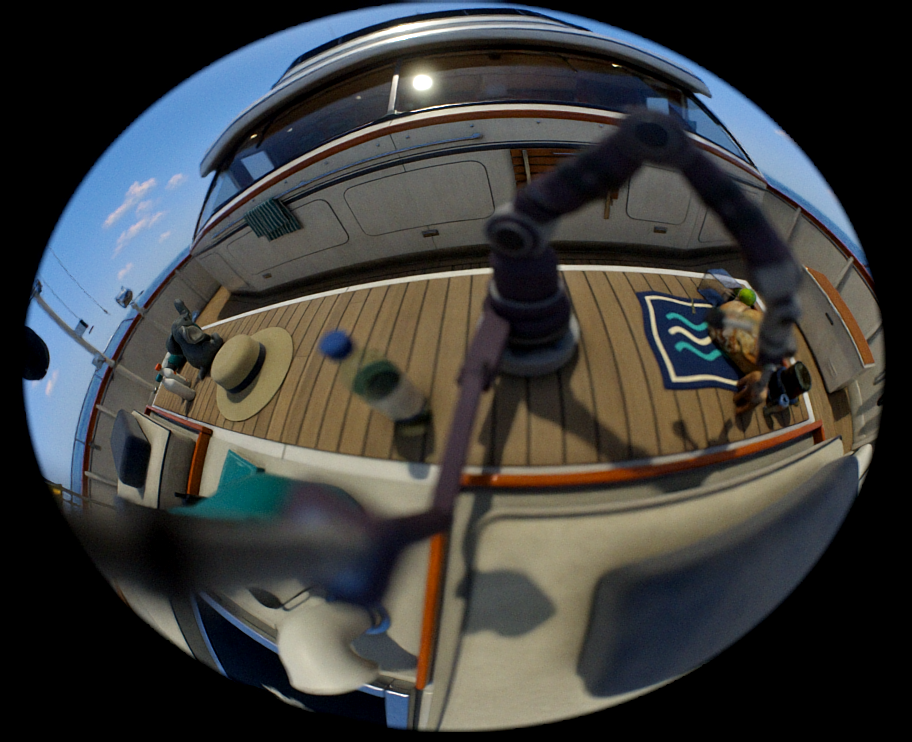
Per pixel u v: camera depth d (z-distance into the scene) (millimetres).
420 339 527
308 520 84
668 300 452
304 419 479
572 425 372
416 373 484
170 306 2085
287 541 53
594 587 151
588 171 141
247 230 1324
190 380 696
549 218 207
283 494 231
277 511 196
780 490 114
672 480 278
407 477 384
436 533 177
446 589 264
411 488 368
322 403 491
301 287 1950
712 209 93
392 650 180
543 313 326
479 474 333
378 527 80
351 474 403
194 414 584
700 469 272
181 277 2181
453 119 731
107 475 667
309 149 926
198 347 634
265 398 528
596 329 454
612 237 1305
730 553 73
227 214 1135
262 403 523
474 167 1012
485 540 215
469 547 299
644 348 410
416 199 1229
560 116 631
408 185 1137
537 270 277
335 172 973
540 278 284
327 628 144
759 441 223
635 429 341
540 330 347
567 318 353
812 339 585
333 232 1443
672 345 396
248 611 214
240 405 531
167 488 351
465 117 716
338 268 1769
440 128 790
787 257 60
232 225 1196
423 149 917
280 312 729
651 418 342
